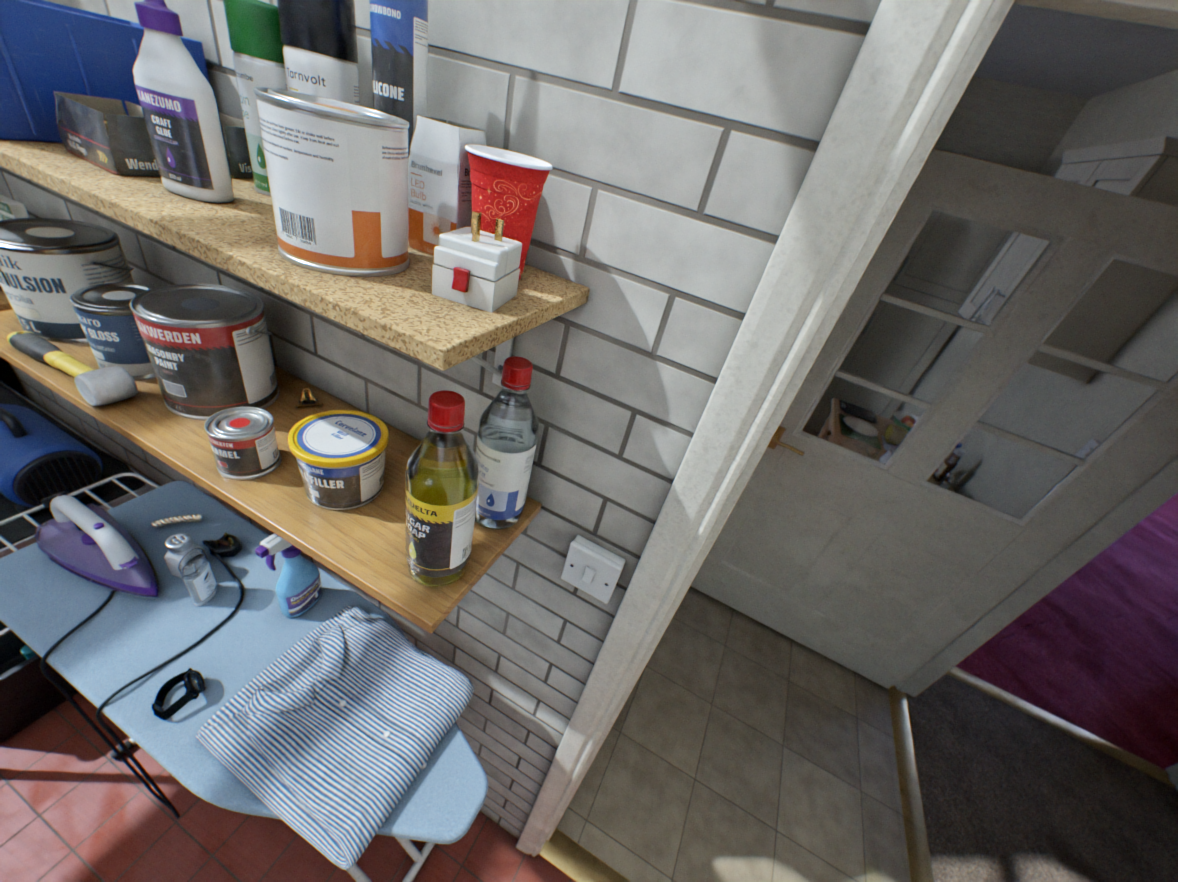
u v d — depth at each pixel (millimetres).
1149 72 2255
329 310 352
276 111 324
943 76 324
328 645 891
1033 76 2737
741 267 443
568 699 931
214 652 856
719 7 367
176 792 1341
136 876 1196
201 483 609
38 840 1210
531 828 1284
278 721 775
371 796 712
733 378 475
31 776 1303
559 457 652
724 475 540
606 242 488
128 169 473
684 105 405
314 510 601
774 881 1479
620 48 407
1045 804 1877
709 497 559
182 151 434
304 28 411
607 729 995
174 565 933
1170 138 1452
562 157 469
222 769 725
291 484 628
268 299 774
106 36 513
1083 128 2766
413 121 449
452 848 1374
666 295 486
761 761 1770
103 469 1267
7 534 1064
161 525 1031
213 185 456
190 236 386
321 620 948
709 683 1984
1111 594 3168
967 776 1900
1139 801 1978
